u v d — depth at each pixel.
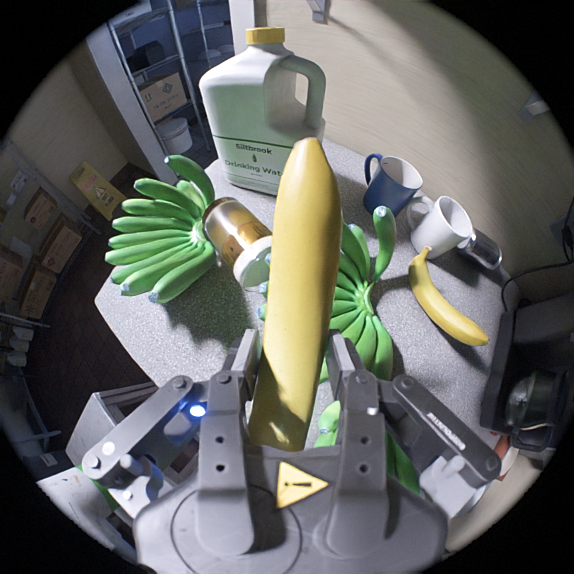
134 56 0.455
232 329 0.268
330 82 0.261
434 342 0.263
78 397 0.906
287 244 0.089
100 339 1.082
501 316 0.267
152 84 0.703
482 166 0.208
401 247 0.312
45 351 0.976
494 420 0.170
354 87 0.247
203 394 0.069
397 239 0.316
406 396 0.057
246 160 0.269
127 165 1.479
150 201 0.252
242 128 0.211
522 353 0.197
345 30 0.137
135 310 0.271
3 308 0.564
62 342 1.034
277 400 0.088
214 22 0.753
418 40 0.093
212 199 0.288
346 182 0.352
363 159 0.380
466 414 0.218
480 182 0.235
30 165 0.461
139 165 1.369
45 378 0.887
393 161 0.265
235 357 0.093
